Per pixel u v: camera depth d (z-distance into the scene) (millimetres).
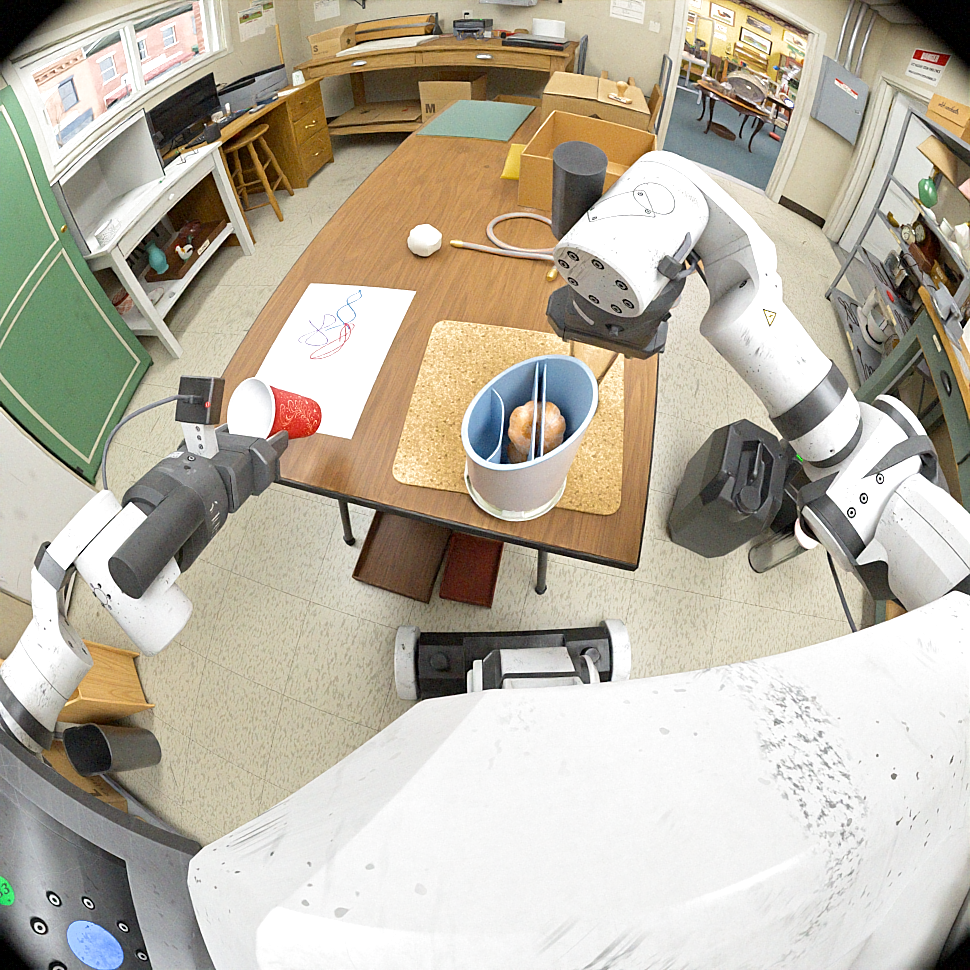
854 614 1283
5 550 825
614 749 60
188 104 1146
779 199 2265
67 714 826
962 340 706
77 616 1254
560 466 464
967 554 135
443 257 779
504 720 70
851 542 250
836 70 633
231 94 1351
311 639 1284
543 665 645
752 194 2307
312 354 696
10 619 839
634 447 637
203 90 1158
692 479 1257
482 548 1385
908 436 217
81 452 1328
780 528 1322
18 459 871
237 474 388
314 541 1393
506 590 1345
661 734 62
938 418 1151
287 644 1276
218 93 1309
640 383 677
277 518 1419
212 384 345
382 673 1254
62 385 1117
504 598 1337
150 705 1135
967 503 645
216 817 1036
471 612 1322
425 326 714
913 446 209
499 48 1397
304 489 628
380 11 1425
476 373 675
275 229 2004
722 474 1066
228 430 484
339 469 623
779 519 1303
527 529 594
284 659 1259
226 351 1682
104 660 1014
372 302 736
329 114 2497
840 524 254
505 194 868
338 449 634
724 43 2855
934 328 774
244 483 406
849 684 62
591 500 604
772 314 233
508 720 70
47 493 1068
